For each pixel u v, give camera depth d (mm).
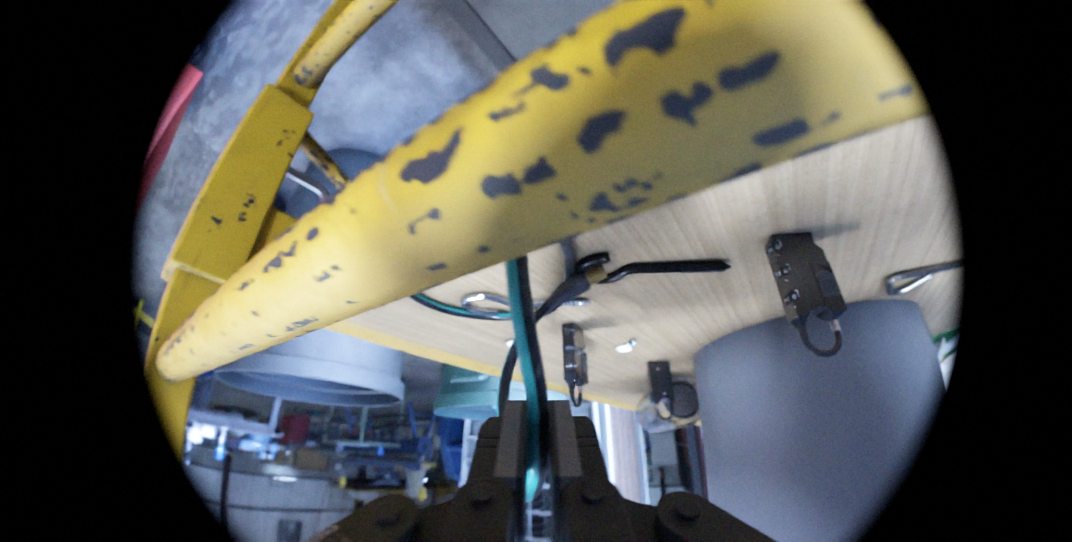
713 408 361
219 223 242
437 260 59
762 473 285
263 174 280
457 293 263
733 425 327
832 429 258
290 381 1207
